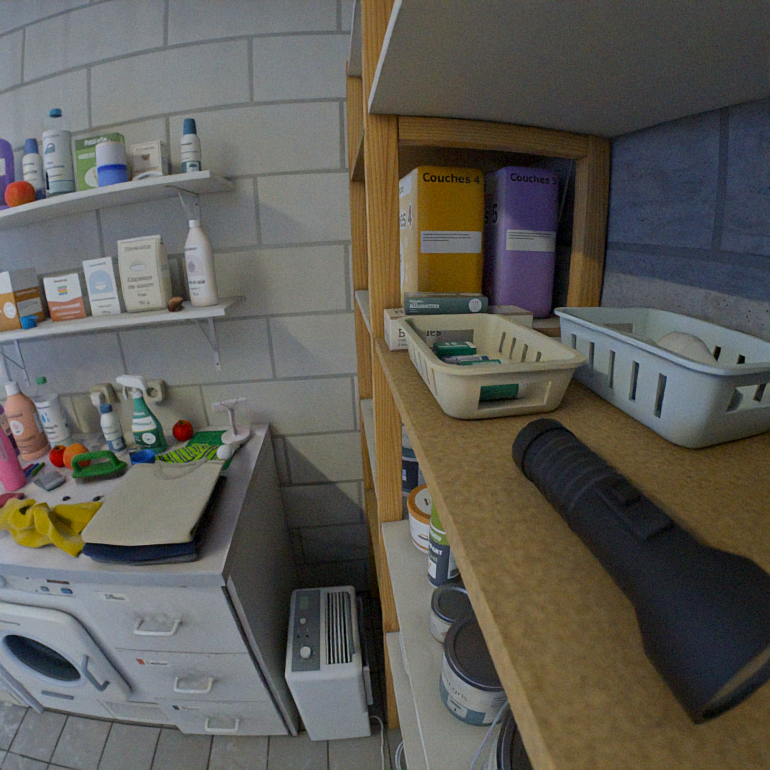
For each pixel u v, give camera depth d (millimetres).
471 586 160
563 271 693
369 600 1567
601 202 526
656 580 106
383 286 534
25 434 954
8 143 722
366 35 407
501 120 462
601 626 125
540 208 590
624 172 486
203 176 767
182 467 885
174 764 854
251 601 809
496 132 474
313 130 963
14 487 825
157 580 641
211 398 1204
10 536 668
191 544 659
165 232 1003
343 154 1000
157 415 1198
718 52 195
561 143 488
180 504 739
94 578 625
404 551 612
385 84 350
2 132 788
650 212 452
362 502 1431
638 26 194
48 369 1082
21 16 658
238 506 842
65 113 818
